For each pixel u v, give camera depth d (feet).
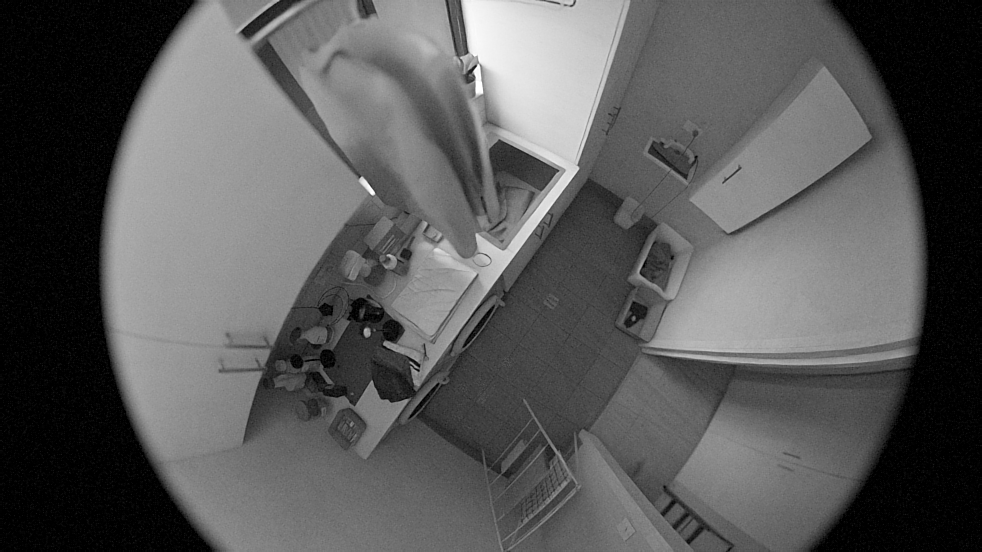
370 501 1.933
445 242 3.592
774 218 2.776
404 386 2.819
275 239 1.142
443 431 5.197
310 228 1.406
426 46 0.834
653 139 4.163
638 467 4.924
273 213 1.042
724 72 2.001
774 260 2.494
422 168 1.254
